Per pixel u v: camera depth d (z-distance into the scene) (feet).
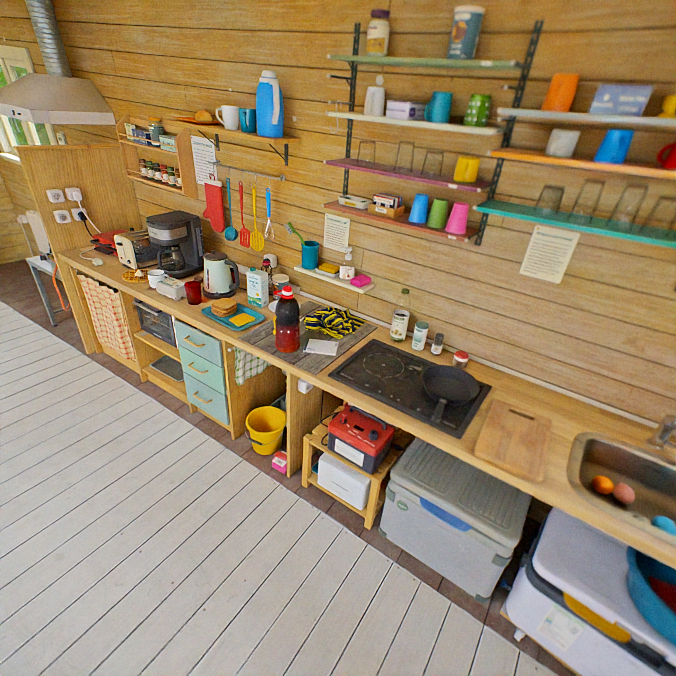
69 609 5.153
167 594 5.348
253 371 6.873
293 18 5.498
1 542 5.806
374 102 4.940
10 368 9.019
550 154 4.154
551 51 4.150
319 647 4.970
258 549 5.919
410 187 5.516
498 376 5.729
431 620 5.312
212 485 6.793
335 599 5.429
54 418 7.842
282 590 5.474
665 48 3.728
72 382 8.762
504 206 4.673
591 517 3.892
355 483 6.084
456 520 4.917
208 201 7.555
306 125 6.032
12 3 8.804
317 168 6.225
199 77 6.805
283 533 6.152
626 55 3.874
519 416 4.923
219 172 7.448
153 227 7.159
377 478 5.709
